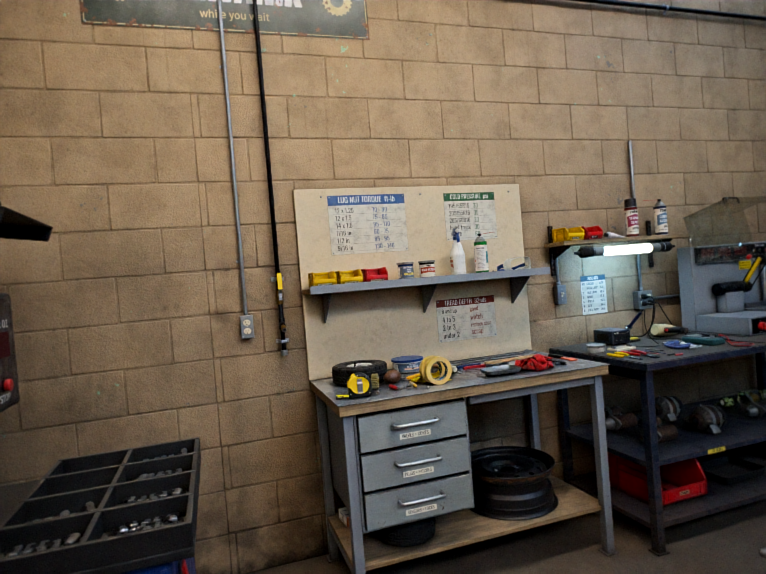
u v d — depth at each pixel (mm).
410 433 2059
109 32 2293
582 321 3036
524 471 2409
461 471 2126
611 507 2368
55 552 885
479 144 2844
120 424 2291
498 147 2879
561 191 3002
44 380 2205
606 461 2362
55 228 2222
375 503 2013
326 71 2590
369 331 2619
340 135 2607
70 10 2248
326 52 2590
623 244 3132
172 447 1489
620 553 2362
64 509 1147
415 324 2695
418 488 2068
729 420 2834
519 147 2920
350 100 2625
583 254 2789
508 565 2341
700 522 2576
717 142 3370
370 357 2619
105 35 2288
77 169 2250
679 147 3273
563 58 3016
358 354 2601
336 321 2568
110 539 911
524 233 2924
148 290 2331
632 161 3128
